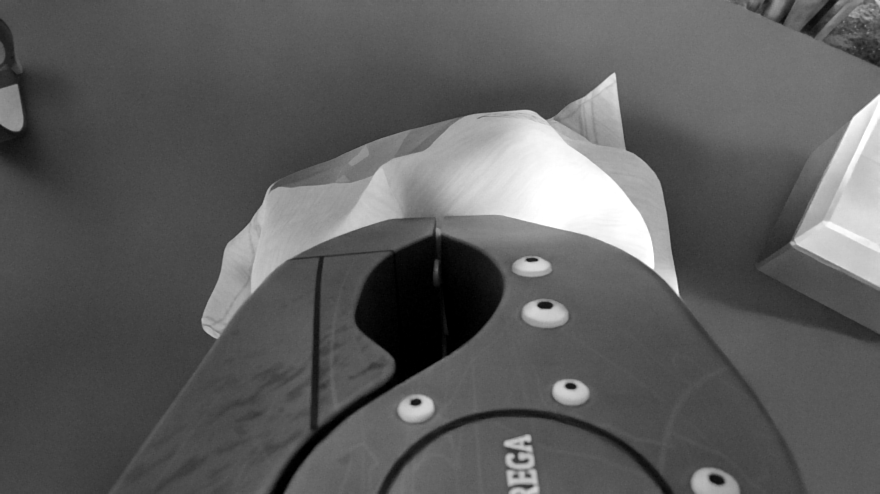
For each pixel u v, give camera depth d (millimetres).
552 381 64
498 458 54
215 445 57
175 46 309
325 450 56
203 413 62
